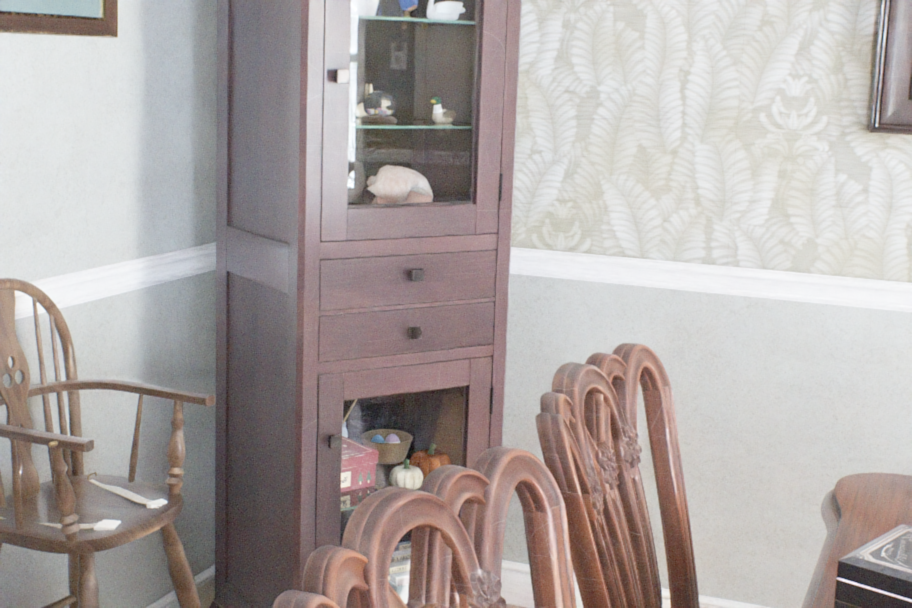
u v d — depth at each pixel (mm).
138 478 2978
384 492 1153
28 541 2189
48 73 2557
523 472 1329
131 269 2837
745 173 3053
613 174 3166
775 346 3088
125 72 2785
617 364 1790
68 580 2552
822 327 3043
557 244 3244
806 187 3008
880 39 2860
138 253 2893
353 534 1090
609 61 3128
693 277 3123
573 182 3205
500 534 1278
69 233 2664
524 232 3270
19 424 2373
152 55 2869
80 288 2699
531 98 3211
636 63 3105
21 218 2525
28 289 2399
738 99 3033
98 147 2724
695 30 3044
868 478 2011
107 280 2779
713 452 3181
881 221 2960
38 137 2548
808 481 3109
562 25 3156
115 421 2874
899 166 2928
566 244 3235
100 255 2767
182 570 2417
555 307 3271
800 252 3035
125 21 2768
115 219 2803
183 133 3010
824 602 1535
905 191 2932
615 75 3128
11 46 2453
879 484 1984
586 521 1413
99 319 2785
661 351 3190
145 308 2938
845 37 2928
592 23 3129
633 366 1821
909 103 2872
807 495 3114
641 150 3133
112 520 2264
